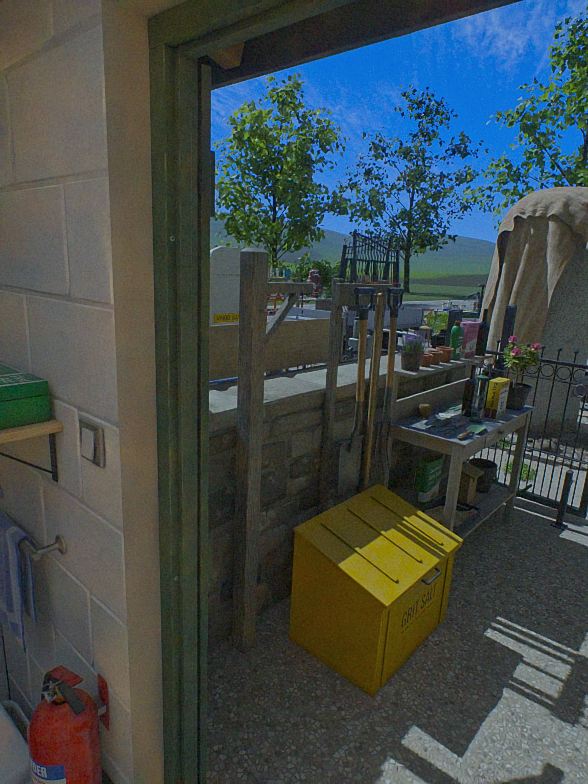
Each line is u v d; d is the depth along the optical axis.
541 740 1.862
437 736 1.856
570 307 5.207
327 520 2.245
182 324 0.936
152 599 1.099
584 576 2.914
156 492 1.047
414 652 2.261
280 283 1.921
